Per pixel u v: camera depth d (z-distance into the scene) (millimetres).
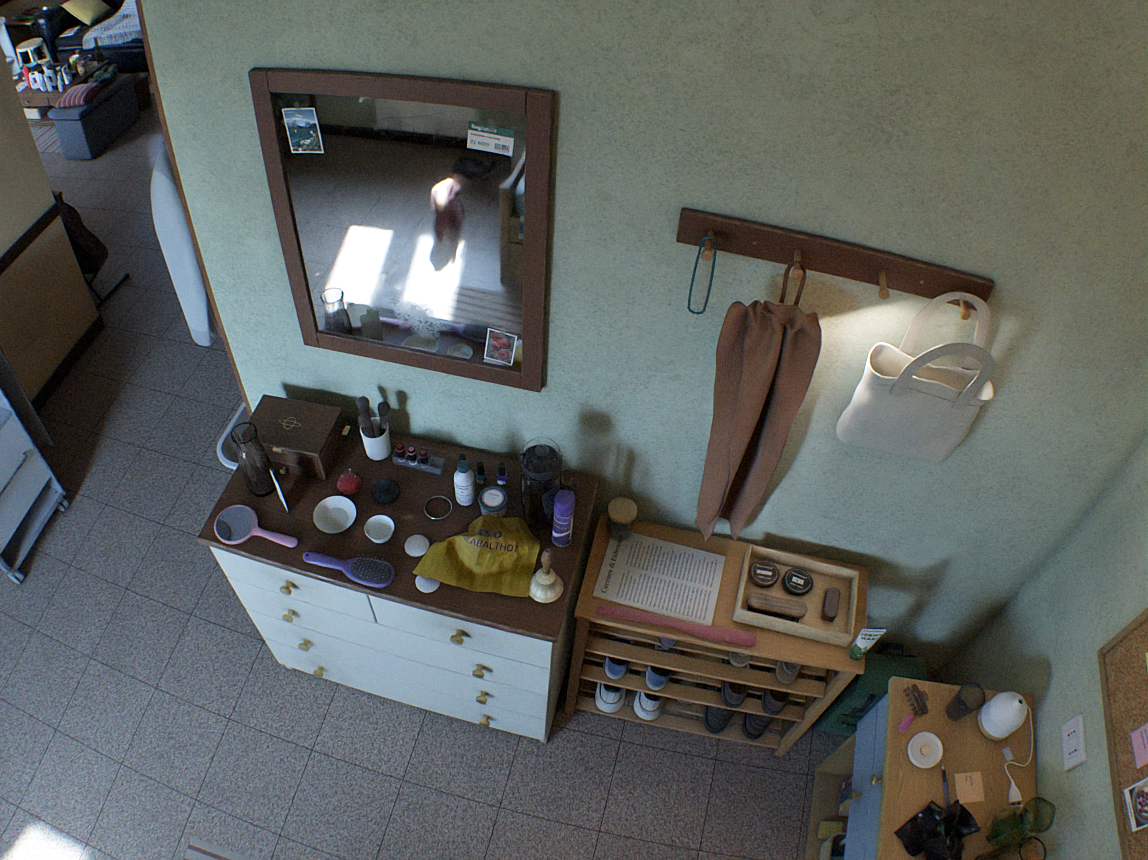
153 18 1281
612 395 1781
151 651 2454
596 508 2114
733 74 1168
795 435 1733
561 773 2297
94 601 2554
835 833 2015
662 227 1423
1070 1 905
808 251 1359
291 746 2290
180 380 3308
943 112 1109
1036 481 1642
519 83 1270
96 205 4268
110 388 3259
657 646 2168
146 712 2301
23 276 2865
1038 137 1081
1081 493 1629
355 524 1861
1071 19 923
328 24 1247
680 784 2282
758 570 1956
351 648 2095
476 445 2036
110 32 5319
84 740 2195
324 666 2281
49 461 2962
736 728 2332
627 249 1478
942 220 1253
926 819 1479
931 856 1430
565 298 1605
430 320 1719
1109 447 1504
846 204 1288
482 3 1170
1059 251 1218
